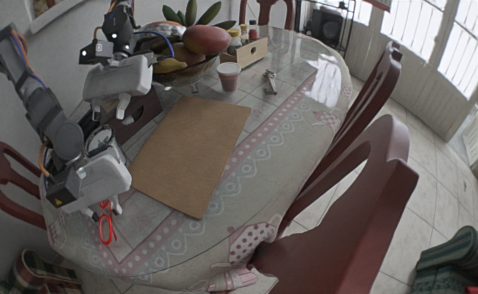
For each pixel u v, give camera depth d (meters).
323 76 0.593
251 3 1.156
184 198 0.328
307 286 0.092
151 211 0.319
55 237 0.235
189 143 0.408
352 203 0.133
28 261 0.251
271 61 0.652
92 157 0.251
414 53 1.161
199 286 0.258
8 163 0.202
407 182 0.089
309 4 1.706
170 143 0.410
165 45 0.371
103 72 0.294
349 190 0.160
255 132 0.435
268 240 0.407
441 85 1.054
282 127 0.443
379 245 0.078
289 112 0.475
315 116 0.463
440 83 1.058
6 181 0.162
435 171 1.084
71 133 0.181
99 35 0.532
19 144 0.342
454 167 1.054
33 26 0.189
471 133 1.054
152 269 0.245
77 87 0.570
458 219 0.674
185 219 0.312
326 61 0.673
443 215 0.783
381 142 0.149
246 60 0.589
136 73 0.277
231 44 0.541
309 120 0.455
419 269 0.529
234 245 0.281
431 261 0.458
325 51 0.744
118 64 0.286
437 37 0.760
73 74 0.519
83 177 0.234
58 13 0.260
